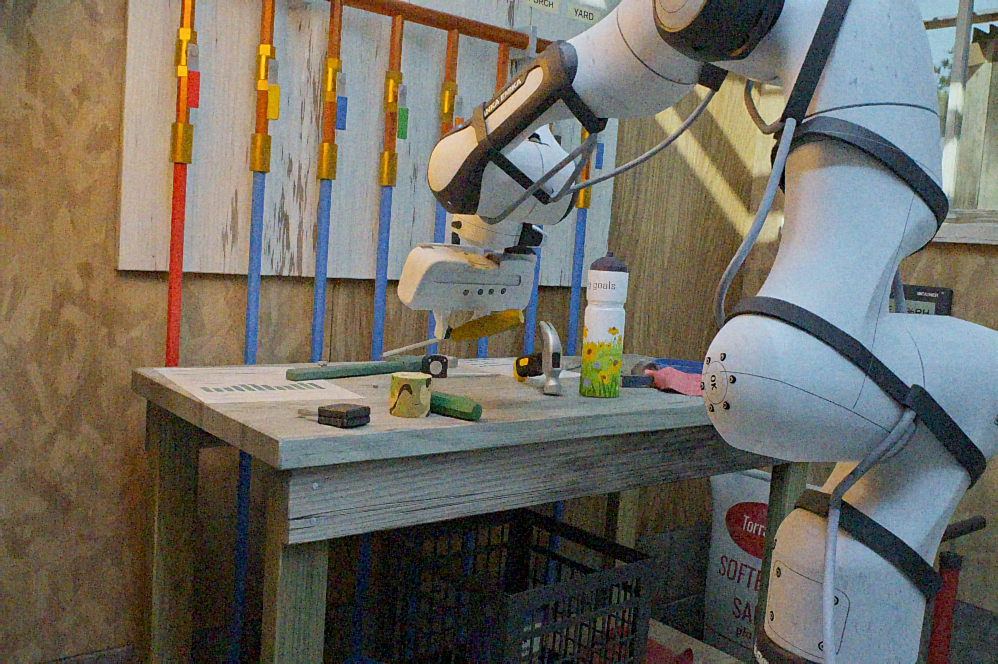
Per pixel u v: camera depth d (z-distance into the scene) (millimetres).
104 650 1483
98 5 1360
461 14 1750
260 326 1588
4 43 1288
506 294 1252
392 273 1722
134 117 1395
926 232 636
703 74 869
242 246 1530
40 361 1369
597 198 2036
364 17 1621
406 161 1712
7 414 1349
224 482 1580
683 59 853
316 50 1571
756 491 2193
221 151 1488
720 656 1819
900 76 636
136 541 1494
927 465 635
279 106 1541
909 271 2084
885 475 660
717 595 2236
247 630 1642
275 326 1606
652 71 870
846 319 605
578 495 1288
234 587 1546
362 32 1622
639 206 2152
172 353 1424
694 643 1873
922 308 2032
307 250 1606
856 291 611
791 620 656
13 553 1376
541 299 1992
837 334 600
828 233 634
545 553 1731
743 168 2383
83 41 1353
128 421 1463
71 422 1408
